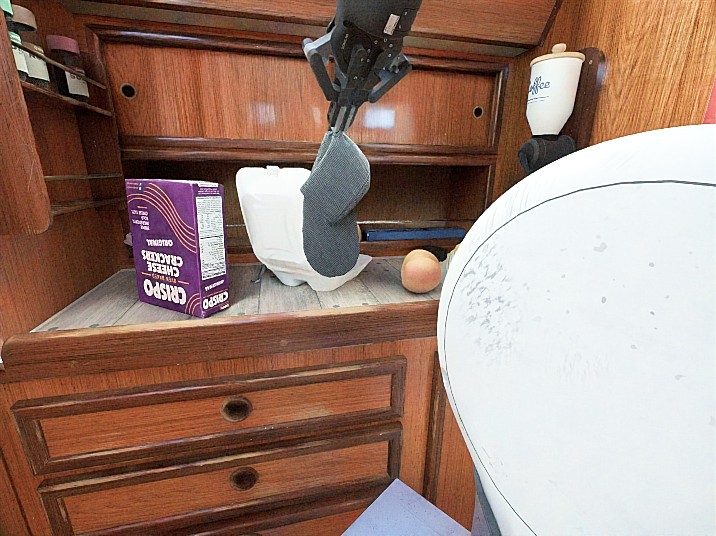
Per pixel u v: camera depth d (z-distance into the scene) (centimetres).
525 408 9.4
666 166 6.4
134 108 74.8
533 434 9.3
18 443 46.0
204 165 105.6
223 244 56.7
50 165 57.4
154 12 66.9
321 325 49.4
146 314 56.9
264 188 56.9
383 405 56.9
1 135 42.7
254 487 55.5
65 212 50.2
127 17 69.3
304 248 48.2
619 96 63.6
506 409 9.9
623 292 7.1
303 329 48.9
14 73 41.5
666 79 56.0
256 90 79.2
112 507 50.6
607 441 7.8
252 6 65.8
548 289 8.4
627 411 7.4
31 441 44.4
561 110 67.9
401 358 55.3
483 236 9.9
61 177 50.1
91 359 43.2
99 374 46.0
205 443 50.4
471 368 10.8
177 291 56.1
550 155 71.2
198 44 71.9
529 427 9.4
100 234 72.6
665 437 6.9
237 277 76.7
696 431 6.5
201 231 52.4
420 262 64.3
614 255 7.1
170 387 47.3
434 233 101.5
